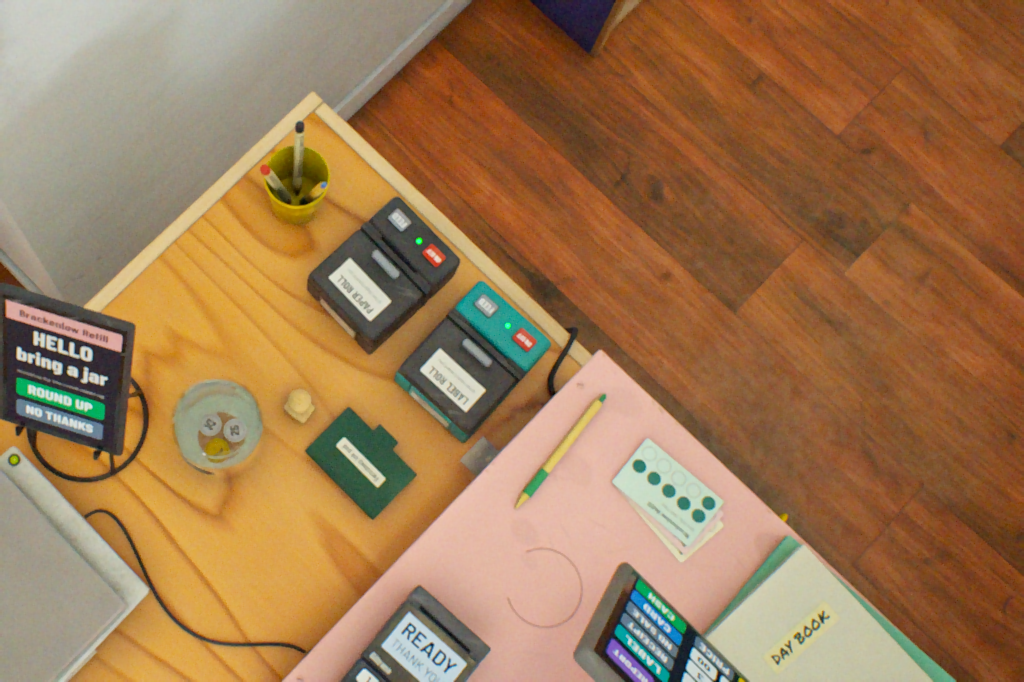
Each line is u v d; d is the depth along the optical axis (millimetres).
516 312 1506
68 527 1467
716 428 2537
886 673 1306
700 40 2724
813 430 2537
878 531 2494
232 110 2154
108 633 1443
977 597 2467
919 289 2603
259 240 1590
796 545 1350
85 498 1517
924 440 2534
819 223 2634
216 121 2134
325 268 1512
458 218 2633
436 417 1523
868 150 2670
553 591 1349
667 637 1203
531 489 1364
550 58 2714
